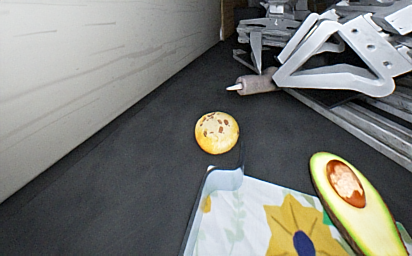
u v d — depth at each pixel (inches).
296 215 6.52
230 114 13.04
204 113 13.29
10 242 6.05
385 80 3.46
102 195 7.51
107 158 9.44
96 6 11.99
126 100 14.07
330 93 12.71
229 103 14.59
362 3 5.74
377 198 6.04
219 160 9.07
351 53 28.70
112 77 12.91
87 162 9.23
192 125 11.93
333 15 6.80
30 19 8.54
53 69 9.35
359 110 10.90
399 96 12.33
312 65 18.14
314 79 4.48
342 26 3.86
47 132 8.94
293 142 10.11
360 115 10.34
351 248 5.58
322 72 4.44
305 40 4.49
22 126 8.05
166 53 20.19
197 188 7.67
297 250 5.57
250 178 8.01
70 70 10.16
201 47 31.53
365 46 3.63
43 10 9.07
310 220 6.35
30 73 8.43
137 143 10.45
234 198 7.19
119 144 10.43
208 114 12.15
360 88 3.70
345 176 6.31
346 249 5.56
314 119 12.12
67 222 6.58
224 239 5.91
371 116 10.27
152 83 17.40
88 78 11.16
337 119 11.45
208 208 6.86
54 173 8.72
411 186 7.44
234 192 7.42
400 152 8.56
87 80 11.09
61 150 9.49
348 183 6.13
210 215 6.62
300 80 4.79
